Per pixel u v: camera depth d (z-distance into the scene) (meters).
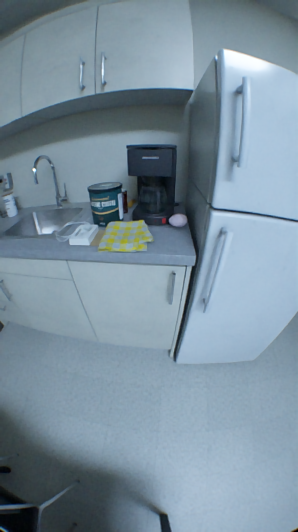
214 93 0.314
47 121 0.783
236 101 0.273
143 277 0.709
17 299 0.939
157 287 0.735
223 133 0.332
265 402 0.794
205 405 0.861
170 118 0.772
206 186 0.512
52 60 0.354
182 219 0.712
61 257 0.636
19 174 1.003
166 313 0.837
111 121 0.802
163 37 0.305
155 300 0.786
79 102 0.563
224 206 0.446
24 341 1.195
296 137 0.286
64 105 0.556
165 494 0.391
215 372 1.043
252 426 0.682
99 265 0.693
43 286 0.818
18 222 0.914
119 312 0.868
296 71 0.370
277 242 0.486
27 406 0.774
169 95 0.557
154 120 0.788
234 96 0.265
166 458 0.599
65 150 0.912
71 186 1.062
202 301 0.677
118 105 0.715
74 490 0.363
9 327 1.283
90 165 0.973
